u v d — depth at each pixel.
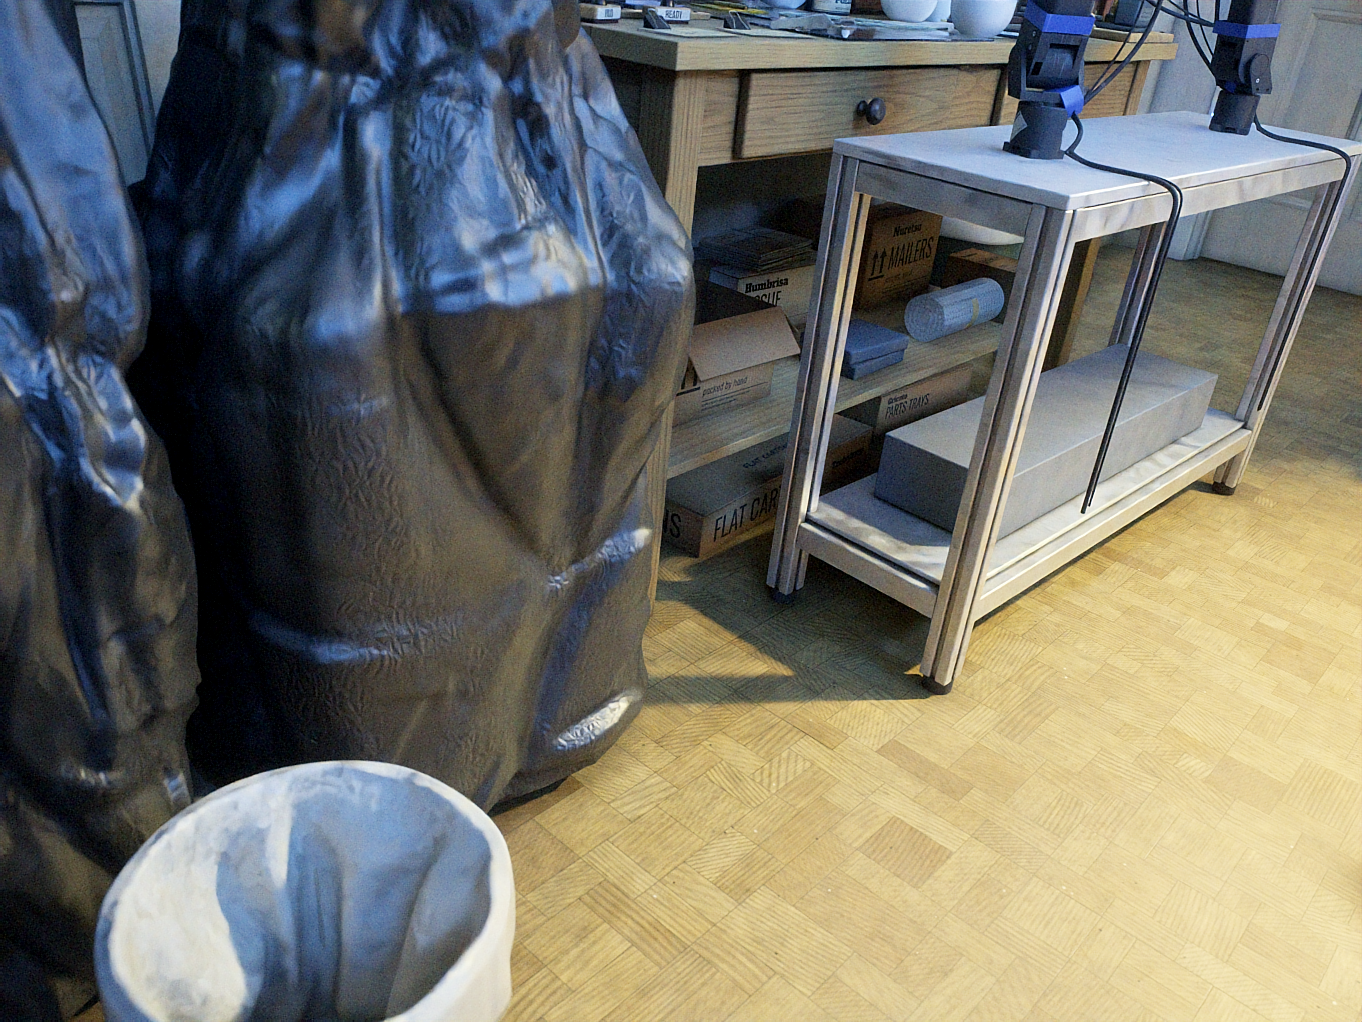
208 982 0.754
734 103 1.266
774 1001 1.000
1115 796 1.295
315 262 0.806
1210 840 1.244
